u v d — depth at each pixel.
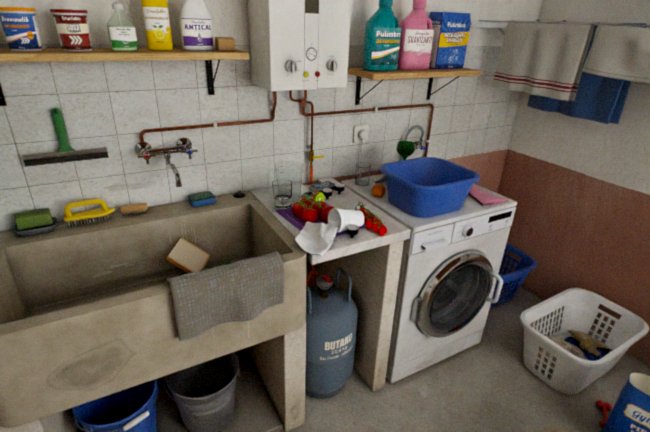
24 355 1.012
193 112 1.578
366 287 1.763
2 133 1.315
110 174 1.521
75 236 1.409
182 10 1.322
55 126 1.359
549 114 2.328
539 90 1.928
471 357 2.118
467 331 2.077
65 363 1.073
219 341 1.294
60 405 1.113
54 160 1.391
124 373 1.172
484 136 2.454
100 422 1.599
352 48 1.799
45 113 1.350
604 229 2.179
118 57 1.216
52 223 1.462
